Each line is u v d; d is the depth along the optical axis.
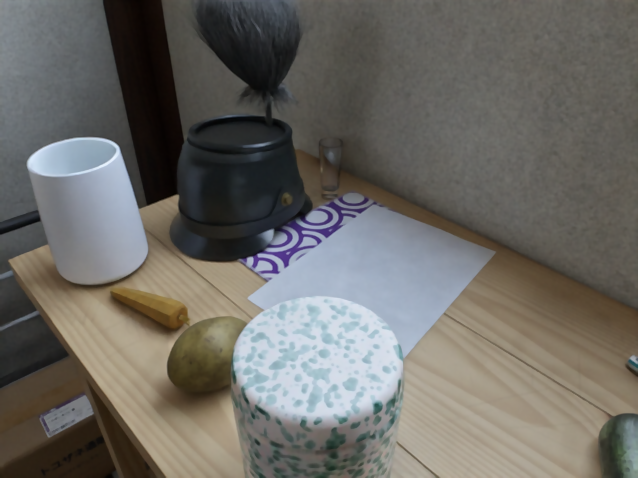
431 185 0.837
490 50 0.676
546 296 0.682
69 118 1.296
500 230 0.774
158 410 0.540
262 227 0.751
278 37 0.691
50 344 1.529
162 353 0.603
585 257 0.691
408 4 0.739
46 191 0.619
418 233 0.795
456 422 0.527
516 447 0.504
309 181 0.937
